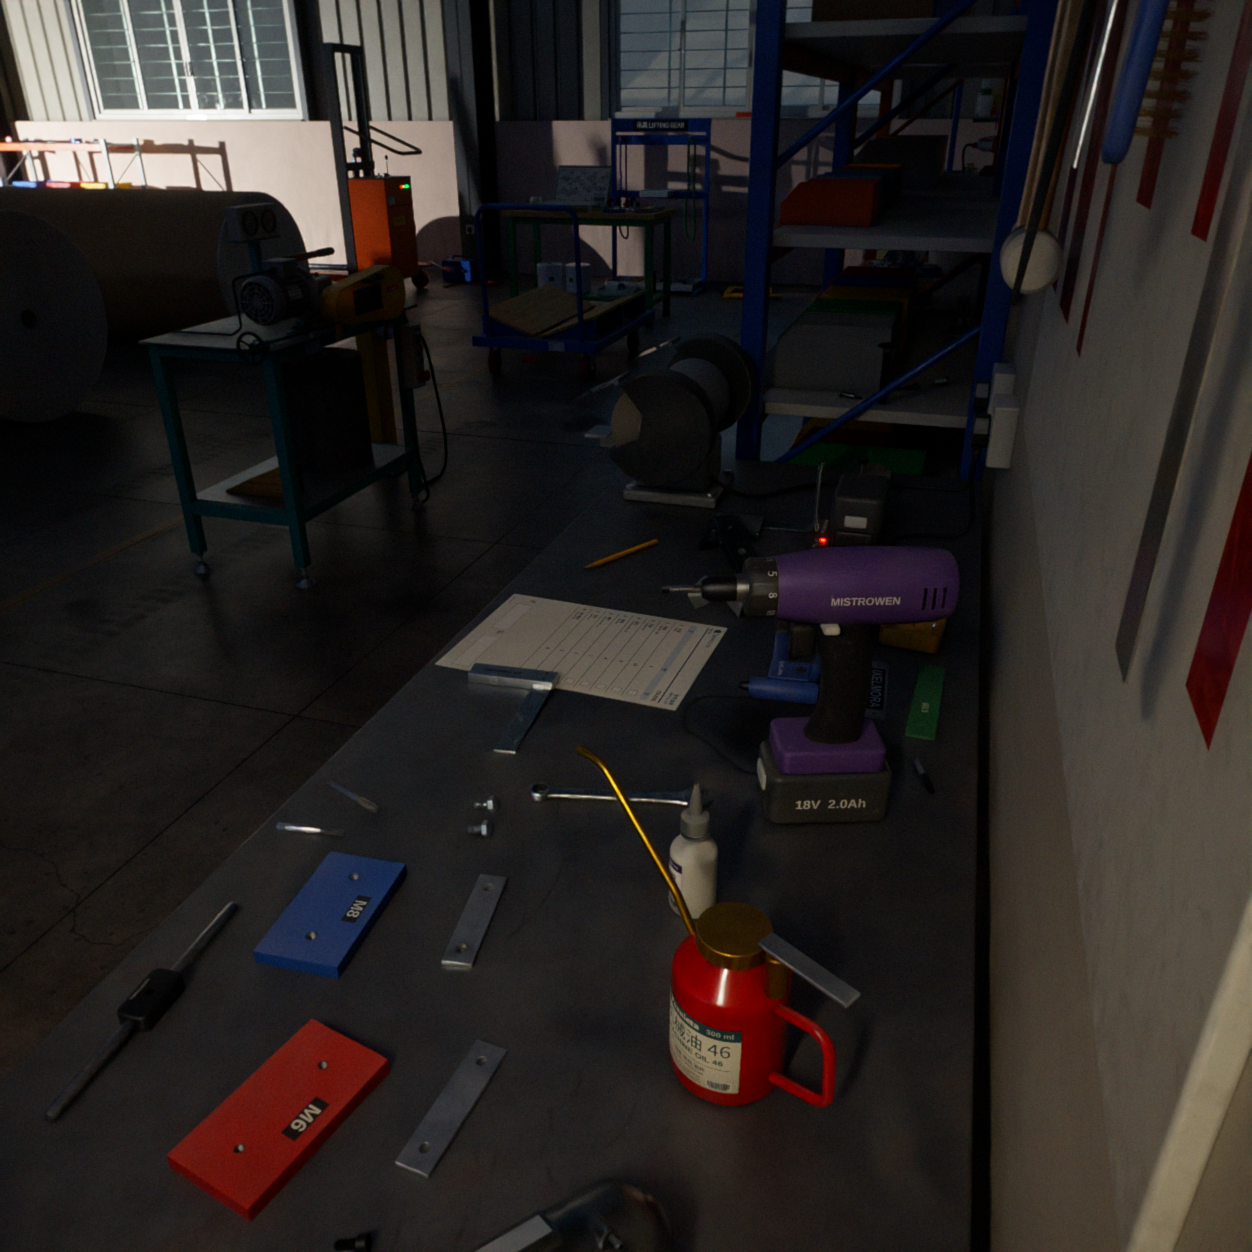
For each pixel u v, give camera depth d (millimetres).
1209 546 320
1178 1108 276
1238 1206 256
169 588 3447
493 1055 689
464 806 945
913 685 1143
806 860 875
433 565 3616
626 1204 532
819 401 1929
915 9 1698
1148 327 475
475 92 9705
